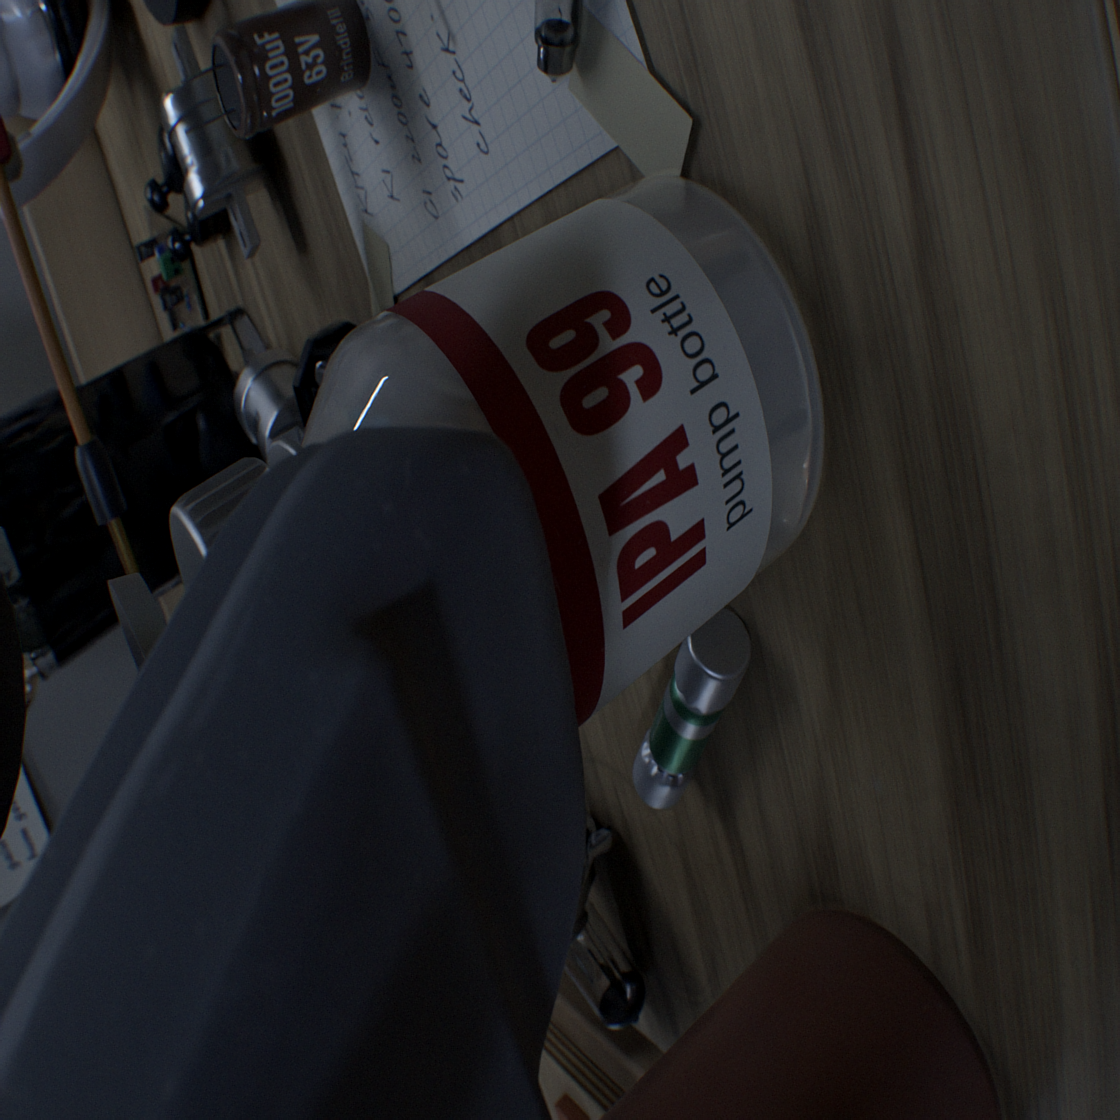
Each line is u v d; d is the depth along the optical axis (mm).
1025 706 144
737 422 143
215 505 126
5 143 251
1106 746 133
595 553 131
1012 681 144
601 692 144
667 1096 180
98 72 404
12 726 91
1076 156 107
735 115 150
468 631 51
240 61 218
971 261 125
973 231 123
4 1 376
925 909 182
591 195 188
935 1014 180
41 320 270
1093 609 127
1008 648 143
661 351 138
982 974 174
